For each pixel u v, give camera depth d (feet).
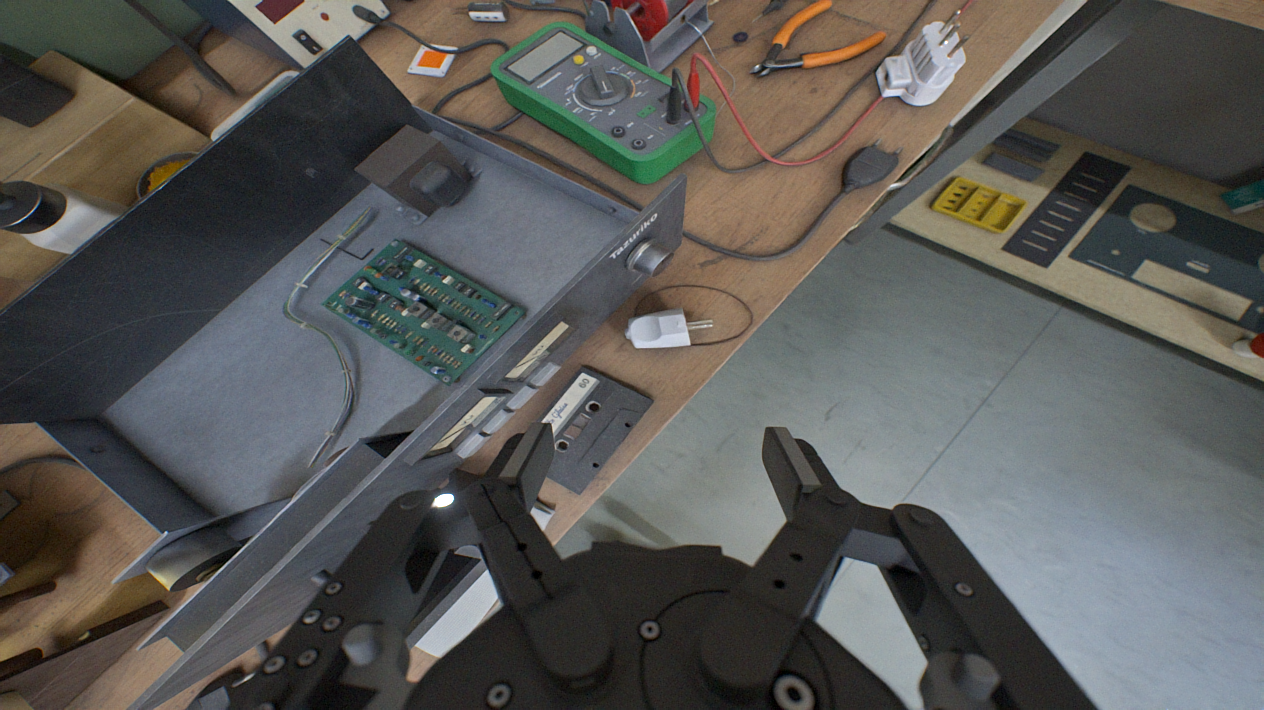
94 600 1.020
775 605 0.255
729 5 1.315
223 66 1.436
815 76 1.222
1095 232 3.162
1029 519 3.127
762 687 0.212
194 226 0.942
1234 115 2.897
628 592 0.282
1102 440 3.218
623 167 1.107
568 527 0.971
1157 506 3.079
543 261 1.093
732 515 3.307
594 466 0.970
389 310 1.054
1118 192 3.234
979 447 3.278
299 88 0.905
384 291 1.069
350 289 1.078
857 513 0.349
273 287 1.143
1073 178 3.288
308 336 1.096
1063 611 2.968
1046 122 3.578
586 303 0.829
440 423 0.694
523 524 0.324
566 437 0.991
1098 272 3.095
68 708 0.964
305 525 0.704
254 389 1.072
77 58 1.344
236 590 0.687
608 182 1.192
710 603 0.274
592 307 0.881
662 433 3.510
